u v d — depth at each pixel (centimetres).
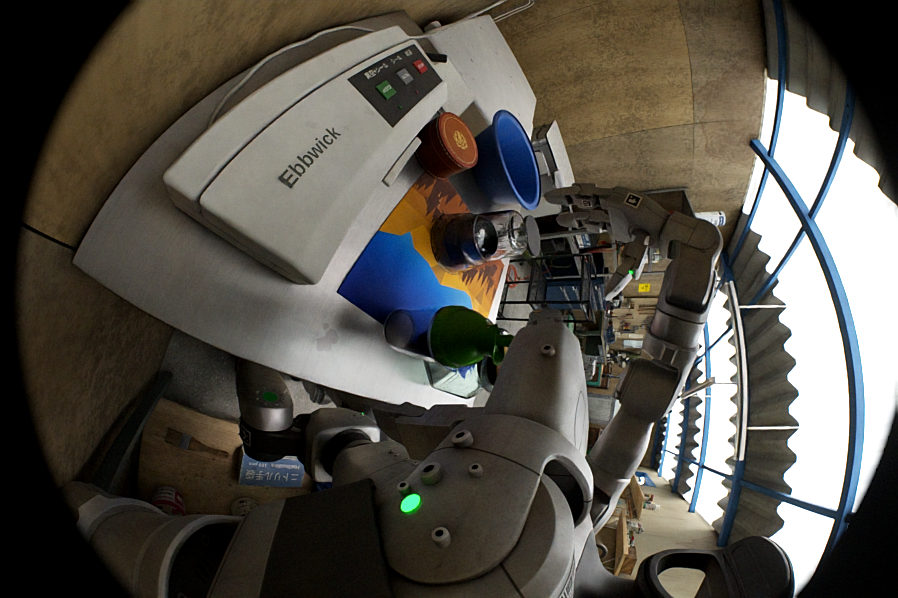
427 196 36.2
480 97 50.9
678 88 81.5
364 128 19.6
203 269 14.1
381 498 5.2
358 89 18.3
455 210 41.9
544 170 97.8
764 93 48.1
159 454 30.6
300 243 15.9
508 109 64.9
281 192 14.3
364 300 27.7
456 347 21.9
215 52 7.9
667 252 21.9
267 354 18.8
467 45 46.9
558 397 8.2
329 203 17.6
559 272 267.7
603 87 104.9
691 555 8.2
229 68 11.3
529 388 8.8
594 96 112.9
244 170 11.9
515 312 259.5
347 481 19.1
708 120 86.6
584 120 131.3
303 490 66.8
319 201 16.9
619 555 78.7
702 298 16.8
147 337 27.4
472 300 45.8
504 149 54.4
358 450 25.4
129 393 21.5
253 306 17.9
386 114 21.4
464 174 44.6
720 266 182.5
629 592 7.9
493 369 28.6
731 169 103.1
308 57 18.3
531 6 73.6
